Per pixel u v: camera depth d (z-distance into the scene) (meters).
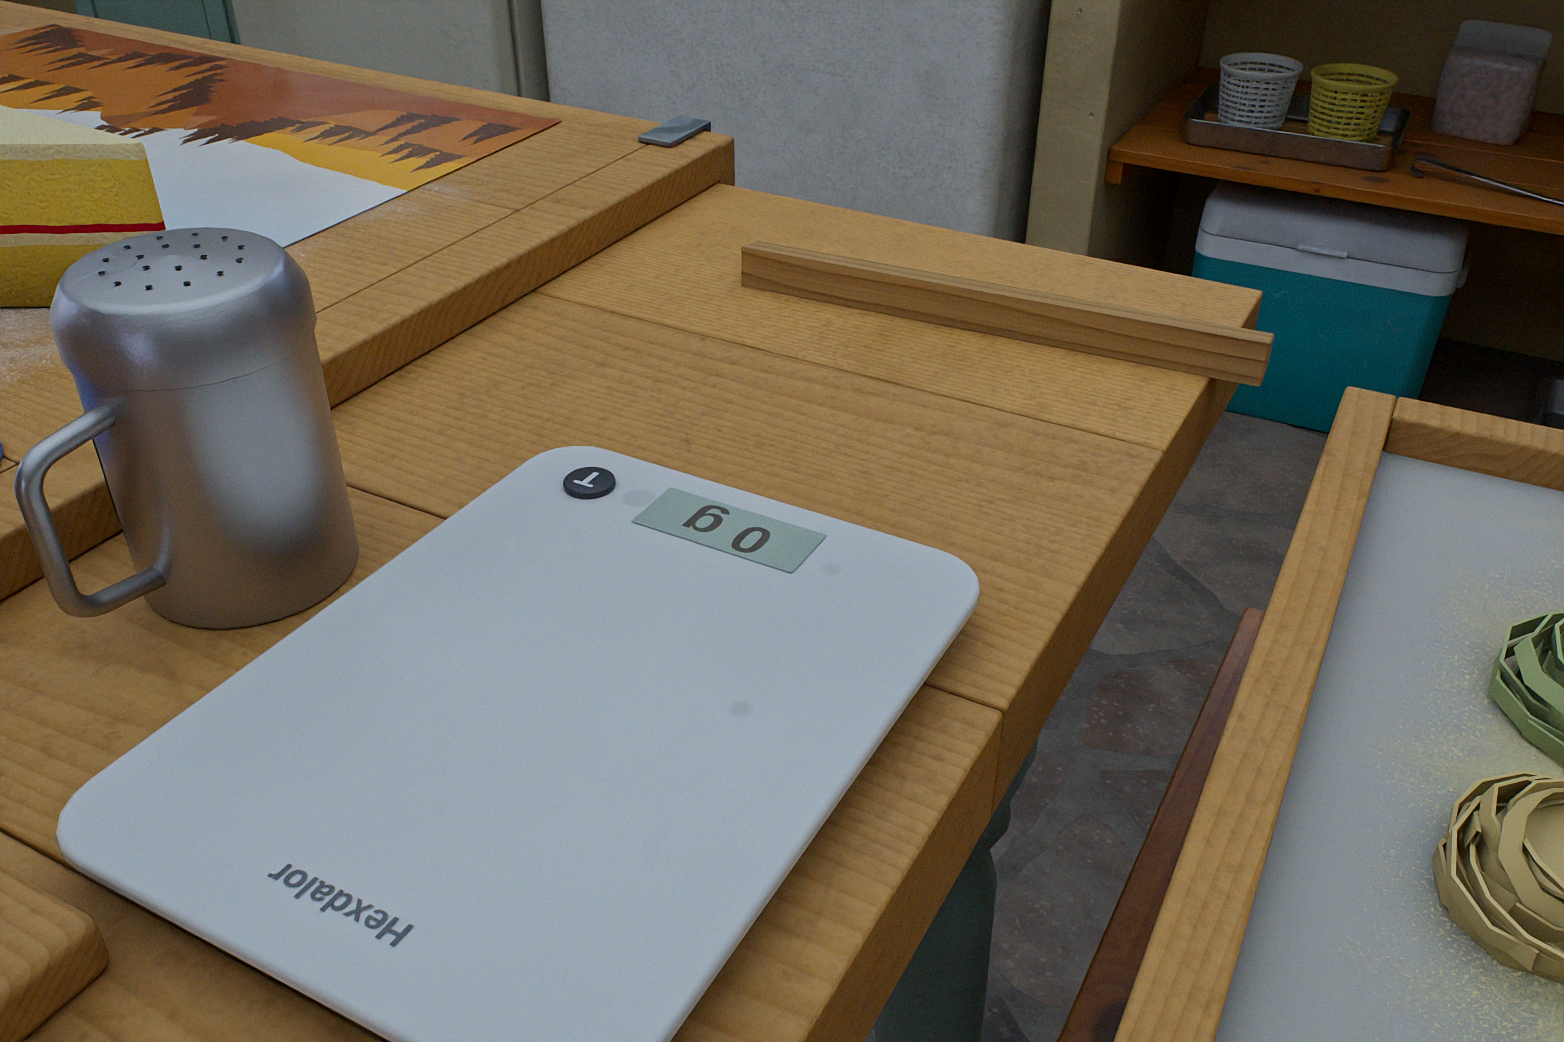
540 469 0.473
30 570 0.443
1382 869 0.402
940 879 0.382
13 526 0.435
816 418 0.541
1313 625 0.470
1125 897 0.569
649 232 0.702
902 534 0.473
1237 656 0.701
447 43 2.265
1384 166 1.908
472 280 0.599
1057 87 1.962
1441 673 0.477
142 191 0.542
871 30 1.973
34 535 0.377
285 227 0.643
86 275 0.385
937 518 0.481
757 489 0.496
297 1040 0.304
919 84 1.977
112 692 0.402
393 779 0.347
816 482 0.501
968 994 0.830
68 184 0.539
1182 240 2.561
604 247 0.681
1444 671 0.478
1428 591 0.517
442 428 0.532
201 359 0.376
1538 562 0.534
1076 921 1.336
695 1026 0.308
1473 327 2.387
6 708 0.396
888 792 0.369
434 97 0.816
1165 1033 0.335
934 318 0.612
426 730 0.362
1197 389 0.563
